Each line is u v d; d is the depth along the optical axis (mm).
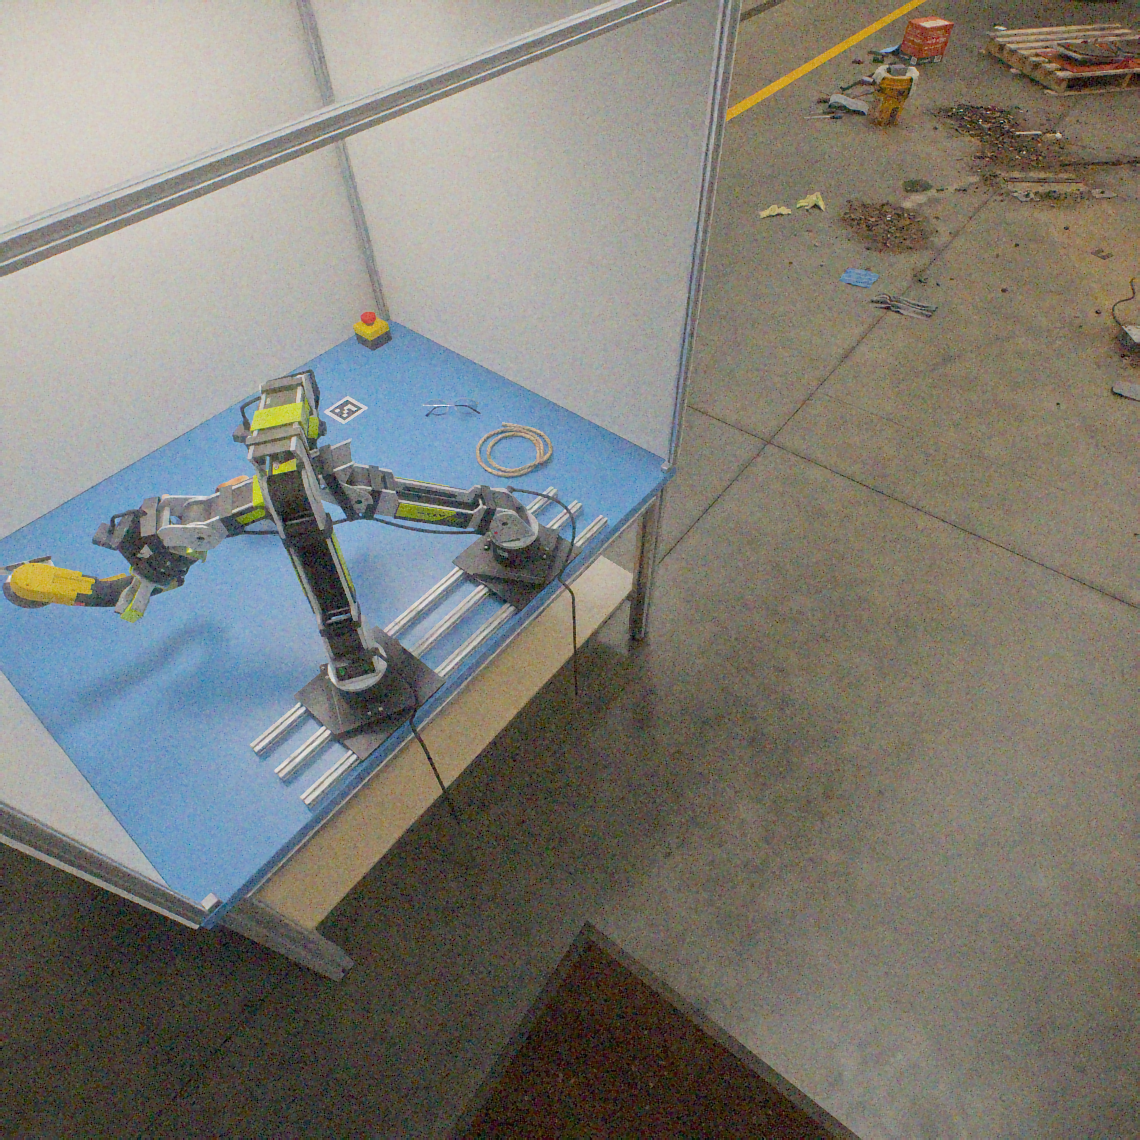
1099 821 1716
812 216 3764
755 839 1709
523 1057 1437
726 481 2498
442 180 1465
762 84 5082
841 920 1591
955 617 2106
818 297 3252
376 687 1111
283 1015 1501
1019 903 1604
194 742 1155
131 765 1132
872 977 1519
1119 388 2747
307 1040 1471
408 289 1801
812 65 5317
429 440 1622
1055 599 2138
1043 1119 1361
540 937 1584
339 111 561
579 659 2045
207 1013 1506
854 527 2344
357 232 1755
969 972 1520
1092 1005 1476
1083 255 3434
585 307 1425
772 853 1687
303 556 1020
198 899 1001
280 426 956
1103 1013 1467
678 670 2013
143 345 1486
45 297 1305
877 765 1820
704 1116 1370
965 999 1489
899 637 2066
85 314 1371
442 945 1579
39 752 1010
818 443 2613
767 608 2143
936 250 3501
